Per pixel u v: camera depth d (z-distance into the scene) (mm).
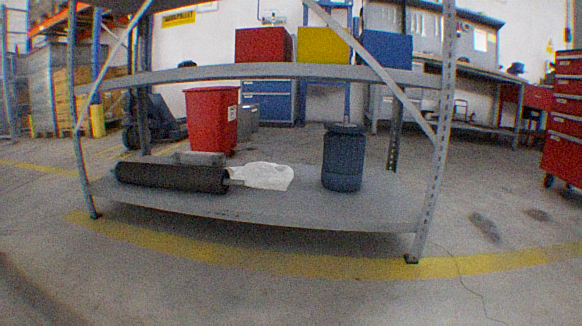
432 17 2499
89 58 2733
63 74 2062
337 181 788
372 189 827
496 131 2240
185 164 1019
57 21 1895
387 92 2318
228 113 1518
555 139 1036
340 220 637
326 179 813
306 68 532
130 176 759
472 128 2284
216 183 720
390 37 631
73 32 576
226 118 1497
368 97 2919
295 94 2707
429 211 594
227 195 758
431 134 536
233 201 721
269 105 2621
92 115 2181
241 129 1973
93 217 776
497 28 2314
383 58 654
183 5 880
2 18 1545
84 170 745
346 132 733
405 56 642
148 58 2975
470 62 2593
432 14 2485
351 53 2578
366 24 2656
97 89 609
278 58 693
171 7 878
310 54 678
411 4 2473
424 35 2565
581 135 810
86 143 2027
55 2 1814
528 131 2447
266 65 540
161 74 573
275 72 543
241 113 1918
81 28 2688
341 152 762
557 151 1020
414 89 2267
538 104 2163
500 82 2448
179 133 2004
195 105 1449
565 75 872
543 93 2101
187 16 2896
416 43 2651
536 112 2348
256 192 787
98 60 2058
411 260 647
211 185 723
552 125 1060
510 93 2375
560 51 892
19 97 2659
